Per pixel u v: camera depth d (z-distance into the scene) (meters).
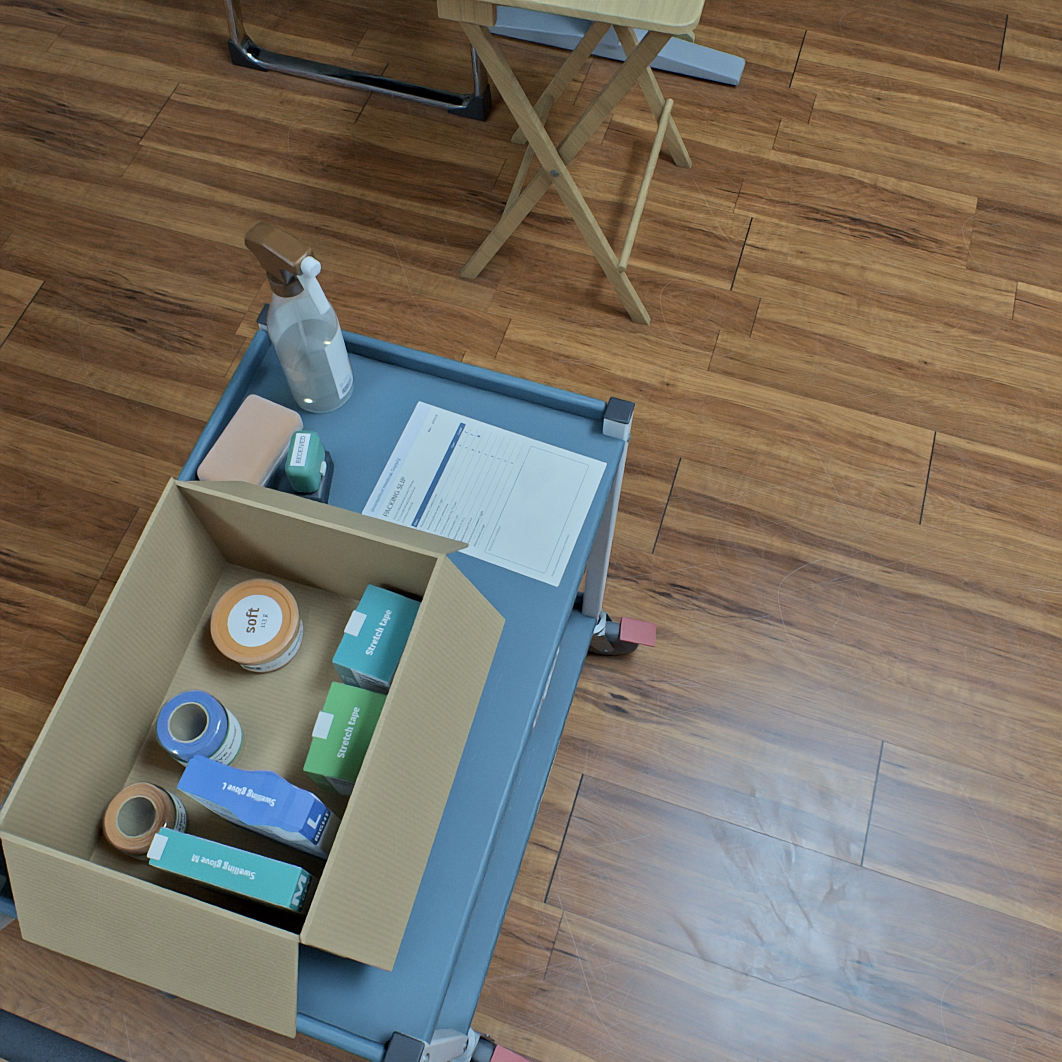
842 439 1.766
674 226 1.988
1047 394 1.802
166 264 1.965
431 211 2.014
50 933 0.734
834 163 2.056
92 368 1.858
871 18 2.251
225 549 0.913
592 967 1.396
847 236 1.970
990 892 1.432
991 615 1.617
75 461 1.770
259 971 0.685
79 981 1.397
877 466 1.741
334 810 0.843
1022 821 1.474
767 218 1.993
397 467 0.995
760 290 1.914
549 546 0.955
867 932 1.411
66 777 0.757
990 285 1.912
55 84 2.197
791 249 1.957
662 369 1.837
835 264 1.940
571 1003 1.377
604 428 1.000
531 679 0.898
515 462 0.996
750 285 1.920
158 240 1.992
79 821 0.794
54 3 2.319
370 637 0.832
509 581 0.940
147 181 2.064
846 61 2.190
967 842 1.463
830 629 1.611
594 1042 1.355
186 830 0.834
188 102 2.164
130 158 2.093
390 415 1.023
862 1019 1.362
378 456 1.002
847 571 1.655
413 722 0.747
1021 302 1.893
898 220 1.987
